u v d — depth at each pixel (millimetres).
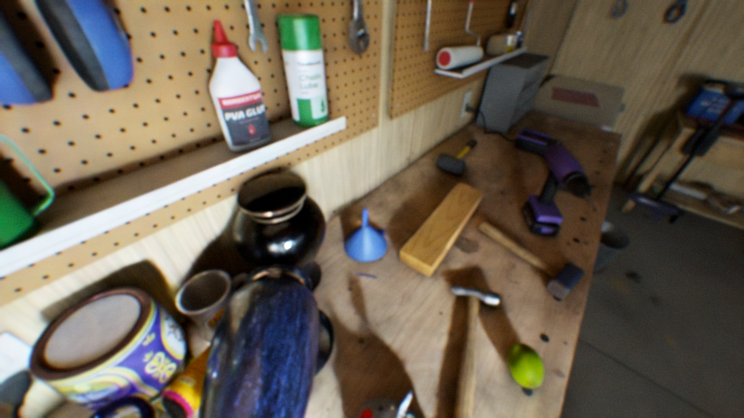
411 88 836
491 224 829
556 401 475
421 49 793
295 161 598
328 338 536
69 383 310
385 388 483
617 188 2612
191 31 365
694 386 1292
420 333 562
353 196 873
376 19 612
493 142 1272
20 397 360
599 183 1028
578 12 2296
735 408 1223
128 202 306
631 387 1284
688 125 1862
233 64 365
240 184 516
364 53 626
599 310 1596
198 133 423
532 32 1661
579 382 1296
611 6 2158
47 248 268
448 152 1180
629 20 2131
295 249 485
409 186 971
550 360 528
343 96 630
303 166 655
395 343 545
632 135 2442
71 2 234
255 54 441
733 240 2096
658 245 2029
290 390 334
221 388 317
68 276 387
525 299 631
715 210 2031
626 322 1542
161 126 382
